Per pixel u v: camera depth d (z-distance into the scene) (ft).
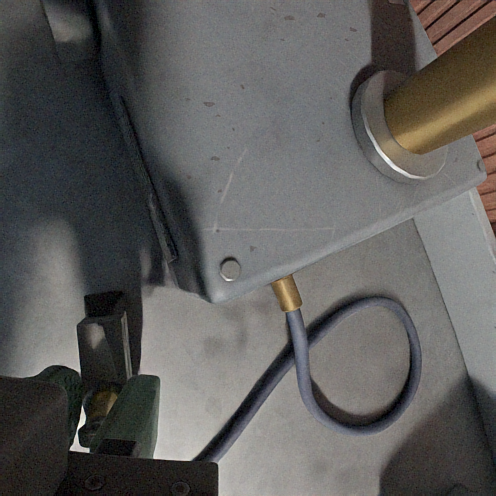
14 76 0.562
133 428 0.264
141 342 0.568
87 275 0.555
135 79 0.305
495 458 0.828
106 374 0.425
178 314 0.601
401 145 0.375
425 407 0.775
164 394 0.566
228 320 0.633
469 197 0.687
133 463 0.198
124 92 0.360
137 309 0.576
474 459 0.815
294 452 0.632
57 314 0.527
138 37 0.308
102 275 0.565
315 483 0.635
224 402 0.601
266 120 0.345
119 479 0.182
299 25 0.389
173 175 0.301
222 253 0.301
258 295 0.664
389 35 0.454
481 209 0.687
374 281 0.779
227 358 0.619
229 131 0.326
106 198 0.590
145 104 0.304
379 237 0.809
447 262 0.803
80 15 0.396
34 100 0.570
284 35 0.377
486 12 0.593
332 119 0.379
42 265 0.531
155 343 0.577
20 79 0.565
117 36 0.310
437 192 0.427
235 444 0.593
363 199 0.374
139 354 0.563
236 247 0.307
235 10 0.358
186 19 0.332
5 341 0.490
